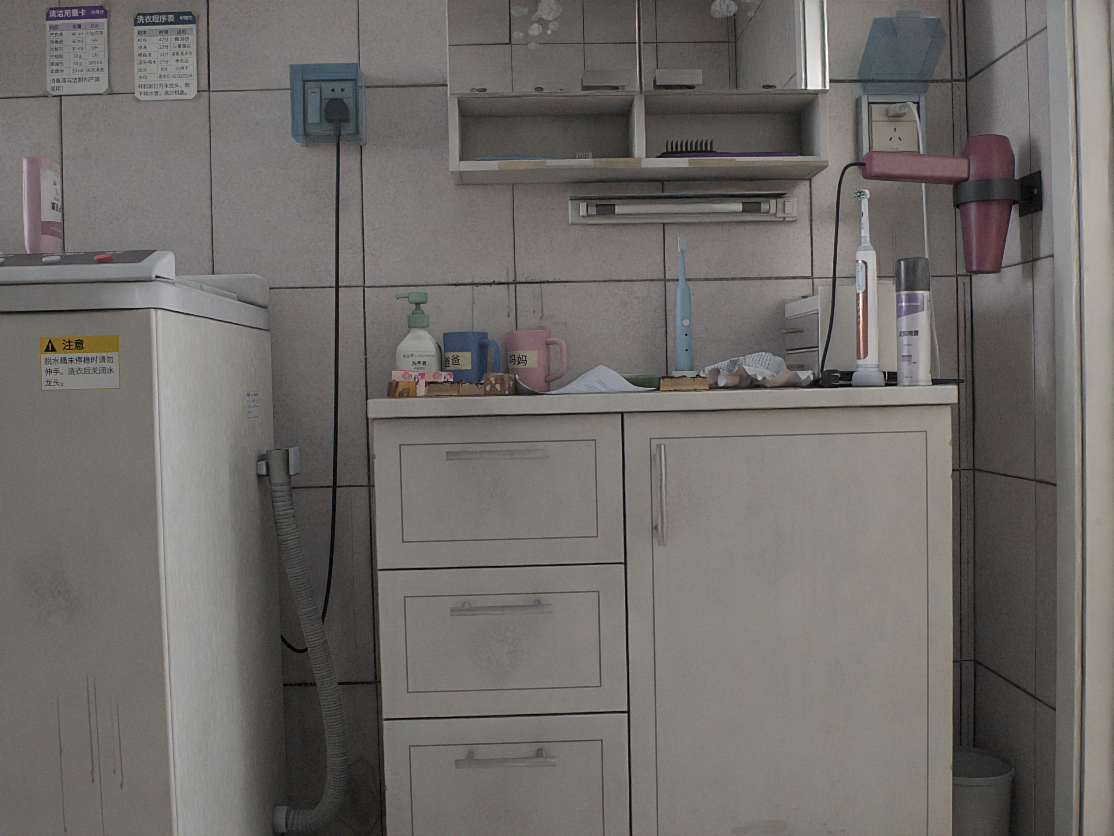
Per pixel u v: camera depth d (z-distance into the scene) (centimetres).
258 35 177.2
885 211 181.4
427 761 146.5
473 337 171.6
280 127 177.8
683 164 167.8
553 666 146.7
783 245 181.1
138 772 119.9
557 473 145.9
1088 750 146.7
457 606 146.0
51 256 121.0
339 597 180.2
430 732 146.4
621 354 180.6
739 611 147.3
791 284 181.2
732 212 177.9
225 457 144.6
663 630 147.0
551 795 147.2
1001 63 167.5
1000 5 167.0
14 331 118.1
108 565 119.1
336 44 177.6
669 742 147.5
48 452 118.6
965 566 183.6
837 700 148.1
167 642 120.0
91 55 176.2
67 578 119.0
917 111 178.3
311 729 180.8
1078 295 145.7
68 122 176.6
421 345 173.1
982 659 180.8
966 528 183.4
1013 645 168.9
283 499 161.8
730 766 147.9
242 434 153.8
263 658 162.2
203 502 134.0
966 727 184.4
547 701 146.8
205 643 132.9
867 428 147.1
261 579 162.6
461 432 145.4
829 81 180.6
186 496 127.2
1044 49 153.4
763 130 179.9
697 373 181.1
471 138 178.4
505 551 146.0
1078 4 143.7
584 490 146.1
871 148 178.2
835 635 147.8
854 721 148.2
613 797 147.4
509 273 179.7
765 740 147.9
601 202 177.6
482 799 146.9
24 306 117.6
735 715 147.7
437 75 178.3
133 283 118.3
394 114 178.3
